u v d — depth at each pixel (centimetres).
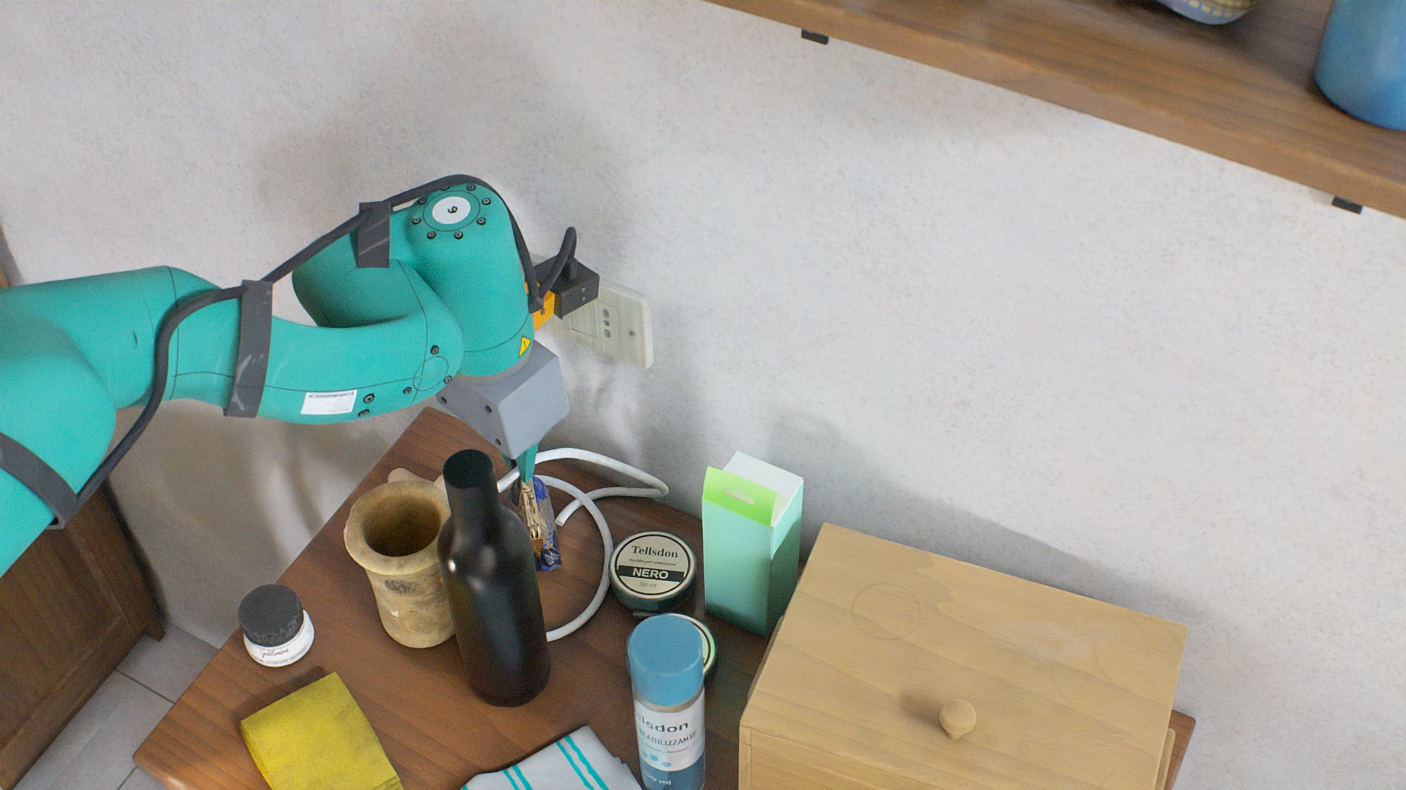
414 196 102.0
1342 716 113.7
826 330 112.2
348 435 158.2
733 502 115.0
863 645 109.7
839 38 74.4
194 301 87.9
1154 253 92.9
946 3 73.8
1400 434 92.7
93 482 85.2
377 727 120.2
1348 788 119.4
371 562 115.8
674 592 126.1
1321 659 110.5
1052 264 97.5
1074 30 72.4
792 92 98.1
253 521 185.6
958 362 107.9
